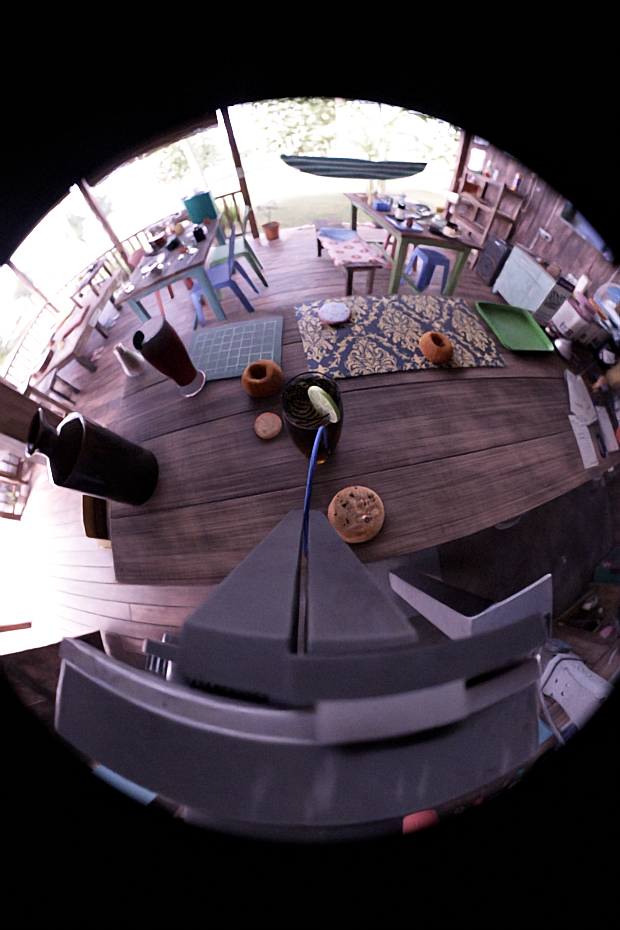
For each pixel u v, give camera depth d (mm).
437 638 1045
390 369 429
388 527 359
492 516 347
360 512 356
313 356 448
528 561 1088
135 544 378
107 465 279
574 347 440
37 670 417
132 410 459
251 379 410
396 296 490
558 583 1003
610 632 412
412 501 366
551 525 1121
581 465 346
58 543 1339
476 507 354
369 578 54
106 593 1217
